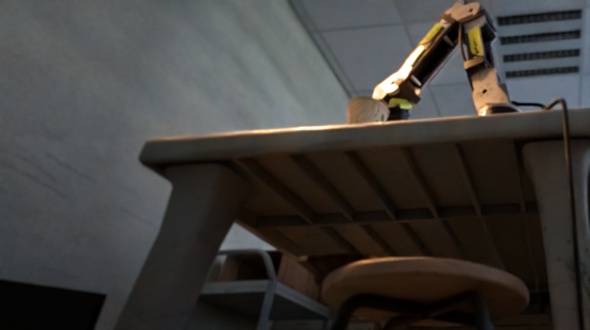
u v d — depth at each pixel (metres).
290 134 0.722
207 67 2.069
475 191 0.883
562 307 0.590
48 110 1.398
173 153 0.731
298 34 2.858
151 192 1.745
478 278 0.541
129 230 1.646
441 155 0.792
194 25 2.005
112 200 1.588
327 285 0.566
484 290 0.582
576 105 3.673
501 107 0.821
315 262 0.551
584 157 0.697
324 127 0.723
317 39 3.033
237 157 0.729
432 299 0.620
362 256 0.574
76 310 0.908
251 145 0.721
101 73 1.572
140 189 1.699
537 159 0.699
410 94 1.035
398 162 0.811
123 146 1.639
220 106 2.139
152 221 1.743
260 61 2.459
